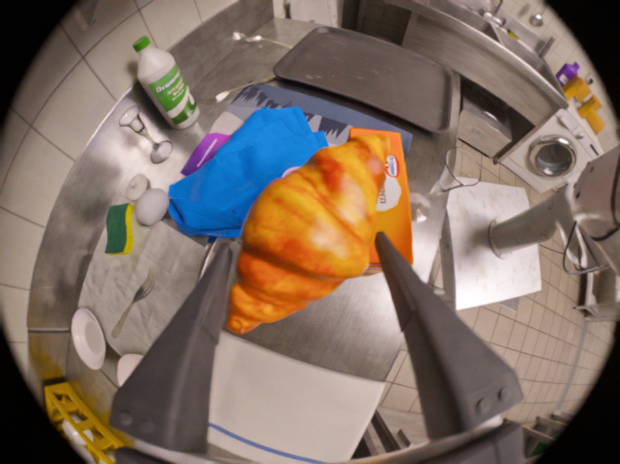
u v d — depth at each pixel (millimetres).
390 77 513
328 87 494
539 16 491
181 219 400
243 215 401
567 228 269
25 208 186
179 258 384
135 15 226
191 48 418
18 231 174
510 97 910
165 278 373
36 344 198
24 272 195
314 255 93
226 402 310
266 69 521
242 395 315
